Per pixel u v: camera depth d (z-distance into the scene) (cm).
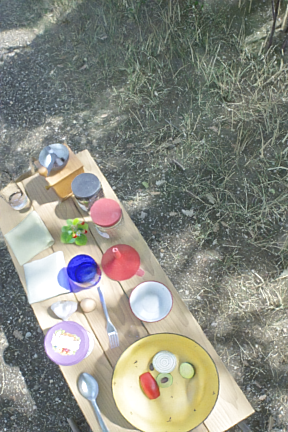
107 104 182.8
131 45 178.7
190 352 73.6
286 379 114.1
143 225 151.5
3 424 114.5
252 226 130.5
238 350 122.7
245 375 118.1
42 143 178.4
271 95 130.1
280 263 125.7
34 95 198.9
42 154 90.5
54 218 97.3
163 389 73.2
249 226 133.7
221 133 144.2
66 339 70.4
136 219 153.3
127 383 71.7
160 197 155.0
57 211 98.3
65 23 218.2
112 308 83.8
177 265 141.4
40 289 86.4
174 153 157.0
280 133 127.6
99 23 198.3
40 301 85.9
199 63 151.8
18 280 143.4
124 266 84.4
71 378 76.1
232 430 108.9
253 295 127.8
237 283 131.7
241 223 135.8
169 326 80.7
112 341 79.9
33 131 184.0
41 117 188.8
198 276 137.7
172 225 148.8
